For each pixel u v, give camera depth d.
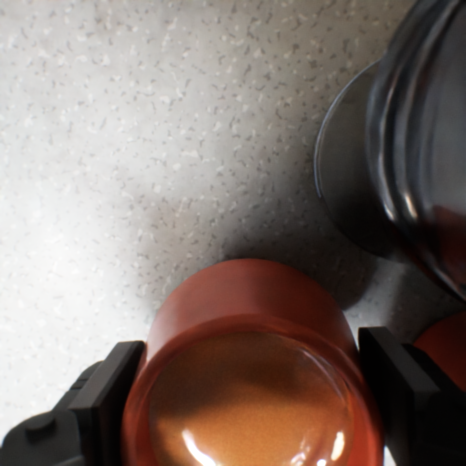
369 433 0.097
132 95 0.150
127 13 0.147
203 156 0.151
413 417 0.089
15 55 0.150
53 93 0.151
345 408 0.107
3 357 0.163
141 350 0.125
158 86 0.149
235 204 0.153
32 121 0.153
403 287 0.154
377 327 0.120
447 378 0.100
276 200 0.152
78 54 0.149
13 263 0.159
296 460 0.112
